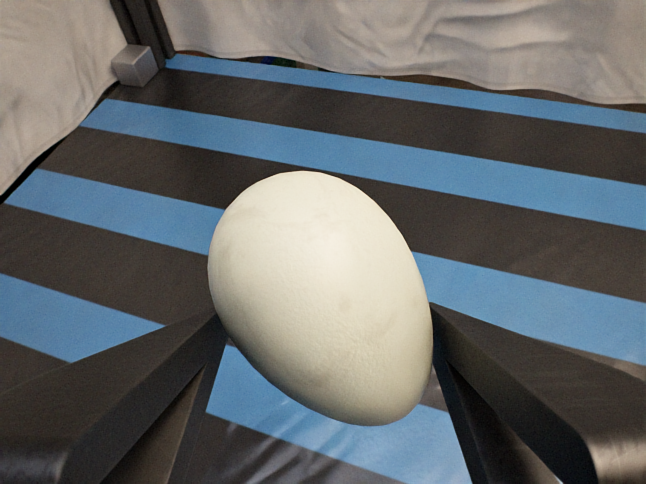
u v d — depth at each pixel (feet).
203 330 0.409
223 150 1.976
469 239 1.594
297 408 1.322
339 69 2.199
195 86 2.263
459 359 0.387
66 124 2.129
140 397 0.299
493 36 1.882
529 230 1.591
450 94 2.042
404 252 0.400
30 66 1.927
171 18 2.351
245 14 2.220
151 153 2.011
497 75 1.985
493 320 1.416
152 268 1.656
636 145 1.766
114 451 0.270
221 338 0.460
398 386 0.383
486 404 0.389
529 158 1.781
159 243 1.718
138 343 0.362
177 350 0.355
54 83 2.033
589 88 1.898
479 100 2.001
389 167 1.825
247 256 0.371
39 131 2.048
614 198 1.633
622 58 1.780
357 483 1.195
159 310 1.553
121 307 1.574
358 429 1.272
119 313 1.561
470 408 0.386
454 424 0.407
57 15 2.005
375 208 0.406
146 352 0.345
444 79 6.213
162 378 0.331
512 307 1.434
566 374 0.297
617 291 1.429
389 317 0.371
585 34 1.776
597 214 1.601
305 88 2.167
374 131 1.952
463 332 0.380
